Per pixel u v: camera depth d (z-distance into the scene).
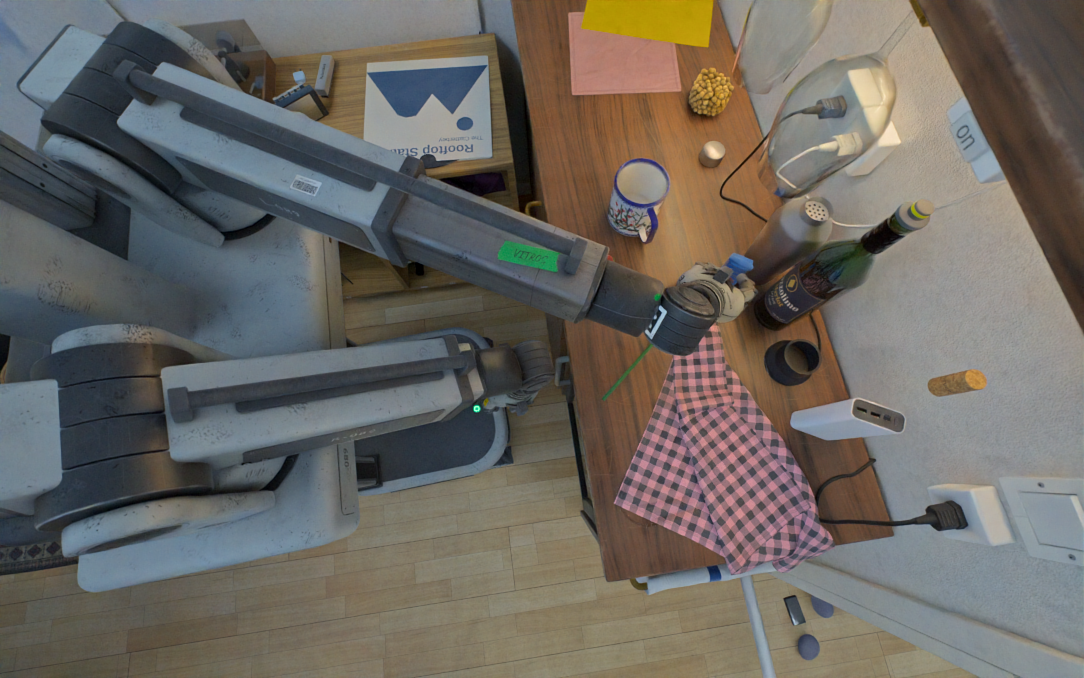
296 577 1.449
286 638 1.402
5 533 0.456
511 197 1.182
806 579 0.930
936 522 0.532
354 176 0.409
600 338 0.748
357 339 1.670
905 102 0.564
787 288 0.648
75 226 0.544
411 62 1.107
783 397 0.719
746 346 0.743
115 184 0.416
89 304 0.408
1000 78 0.186
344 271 1.646
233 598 1.433
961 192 0.510
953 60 0.204
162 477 0.327
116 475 0.310
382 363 0.459
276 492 0.472
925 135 0.543
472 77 1.093
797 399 0.719
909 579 0.668
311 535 0.461
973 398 0.530
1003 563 0.522
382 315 1.696
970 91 0.199
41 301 0.376
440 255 0.432
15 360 0.502
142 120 0.401
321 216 0.424
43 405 0.311
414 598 1.431
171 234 0.556
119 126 0.399
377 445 1.306
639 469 0.688
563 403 1.601
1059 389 0.441
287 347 0.515
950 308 0.543
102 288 0.421
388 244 0.428
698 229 0.803
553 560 1.460
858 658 1.380
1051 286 0.435
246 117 0.382
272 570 1.455
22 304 0.374
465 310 1.700
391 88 1.085
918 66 0.540
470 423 1.323
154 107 0.405
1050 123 0.172
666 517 0.669
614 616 1.415
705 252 0.791
